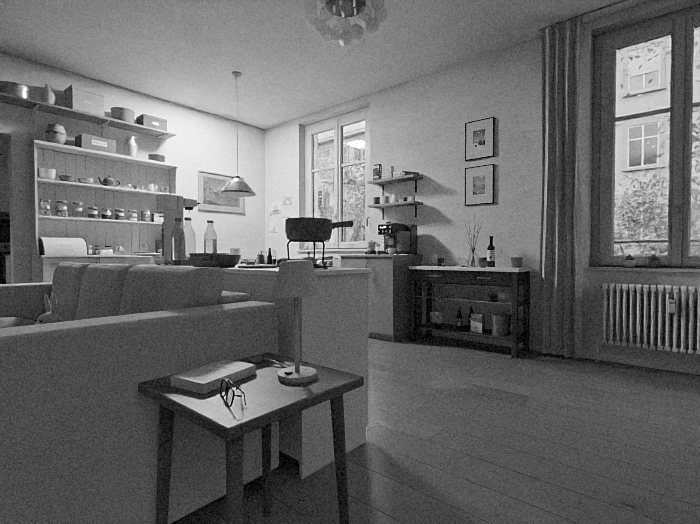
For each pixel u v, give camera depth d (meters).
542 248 3.511
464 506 1.413
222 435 0.797
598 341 3.287
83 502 1.029
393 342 4.026
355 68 4.210
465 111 4.089
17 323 2.145
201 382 0.987
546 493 1.488
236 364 1.148
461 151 4.125
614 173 3.364
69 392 1.003
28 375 0.941
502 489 1.514
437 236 4.322
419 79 4.433
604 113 3.386
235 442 0.847
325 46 3.762
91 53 3.888
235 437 0.799
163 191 4.912
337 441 1.104
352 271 1.788
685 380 2.810
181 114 5.222
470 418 2.167
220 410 0.877
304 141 5.836
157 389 1.013
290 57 3.972
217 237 5.649
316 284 1.079
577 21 3.280
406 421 2.129
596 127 3.441
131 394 1.115
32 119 4.022
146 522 1.154
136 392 1.125
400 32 3.526
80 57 3.966
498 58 3.860
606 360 3.316
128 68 4.203
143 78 4.442
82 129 4.367
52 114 4.158
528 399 2.448
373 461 1.720
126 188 4.703
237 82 4.549
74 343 1.012
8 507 0.916
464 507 1.407
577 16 3.280
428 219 4.391
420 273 4.013
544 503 1.429
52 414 0.977
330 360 1.699
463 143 4.109
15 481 0.925
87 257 4.050
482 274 3.594
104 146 4.336
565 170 3.368
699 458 1.741
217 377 1.027
